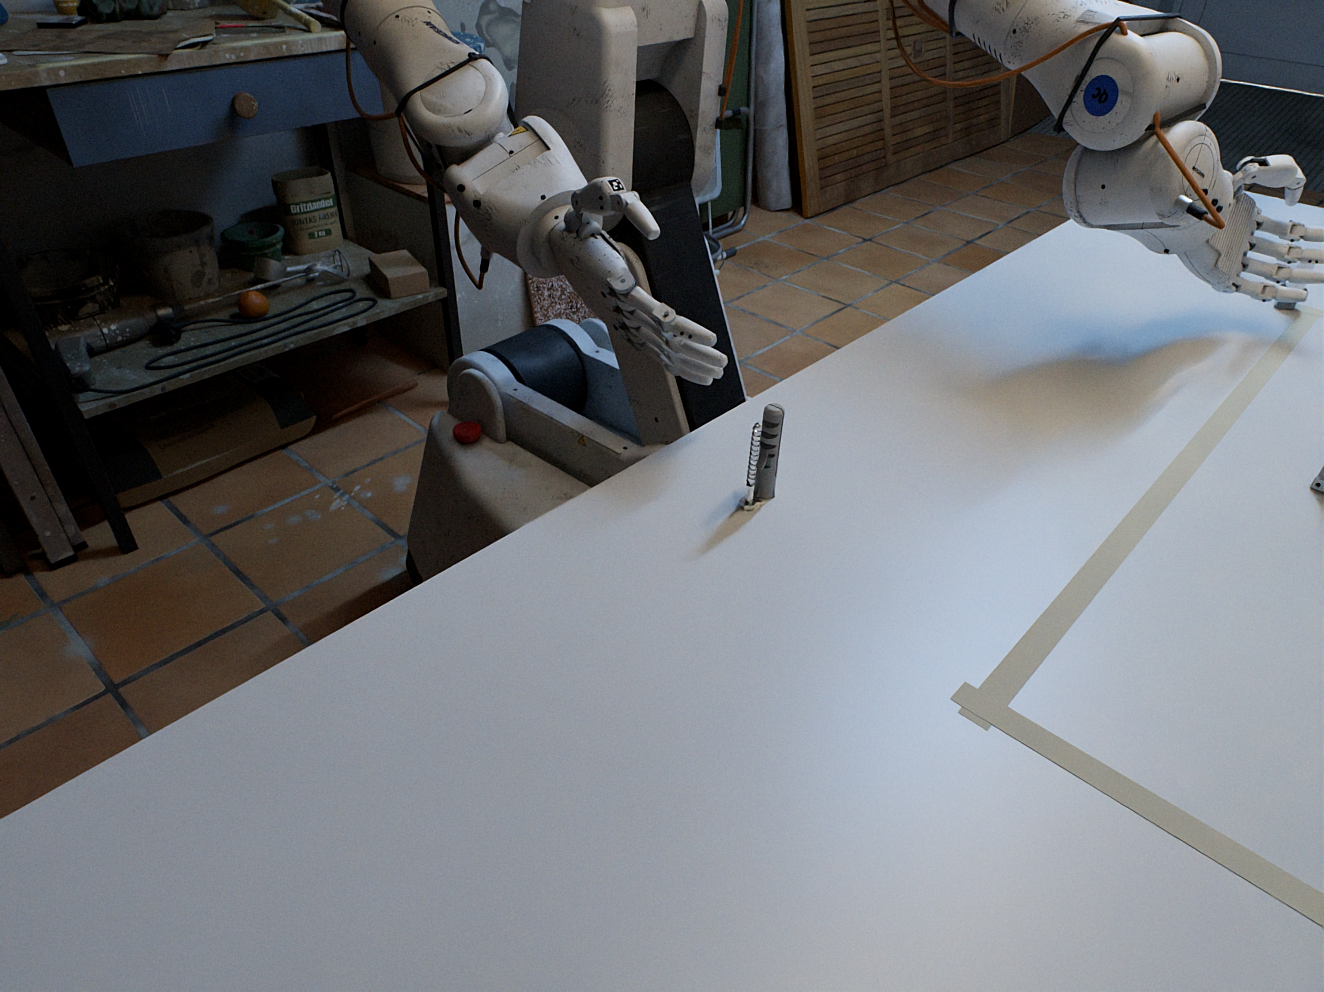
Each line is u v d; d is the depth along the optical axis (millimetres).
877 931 364
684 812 407
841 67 3133
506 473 1188
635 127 950
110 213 1777
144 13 1493
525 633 495
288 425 1846
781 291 2651
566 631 497
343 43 1464
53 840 385
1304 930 371
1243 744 449
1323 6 4275
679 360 636
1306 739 453
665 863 386
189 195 1872
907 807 413
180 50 1306
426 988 341
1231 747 447
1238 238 789
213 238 1767
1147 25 689
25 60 1219
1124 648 501
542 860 385
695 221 1045
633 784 418
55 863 377
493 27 2214
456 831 395
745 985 345
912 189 3509
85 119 1251
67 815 395
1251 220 800
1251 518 606
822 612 517
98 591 1518
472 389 1233
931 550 566
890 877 384
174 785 409
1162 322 862
